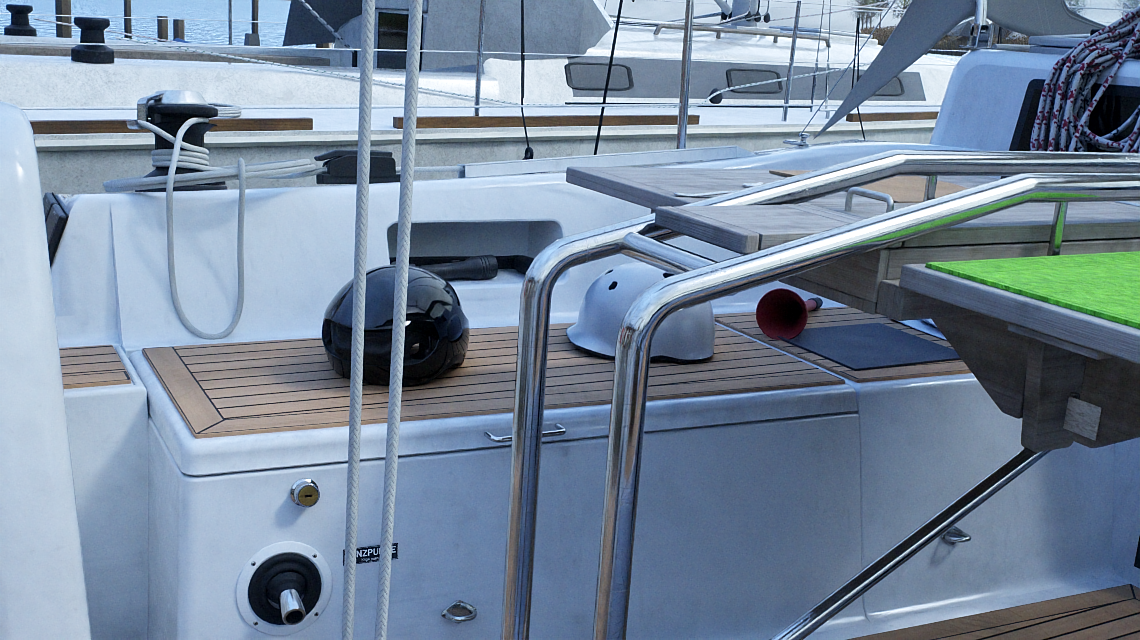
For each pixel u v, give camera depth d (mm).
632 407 981
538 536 1675
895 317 1105
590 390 1770
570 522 1695
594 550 1714
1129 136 2094
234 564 1496
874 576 1317
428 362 1709
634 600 1745
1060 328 932
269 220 1988
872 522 1924
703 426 1781
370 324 1652
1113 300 968
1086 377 1357
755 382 1867
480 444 1627
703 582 1794
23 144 1402
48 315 1395
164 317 1888
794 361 2002
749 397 1819
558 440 1679
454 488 1615
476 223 2286
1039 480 2078
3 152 1384
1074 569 2115
